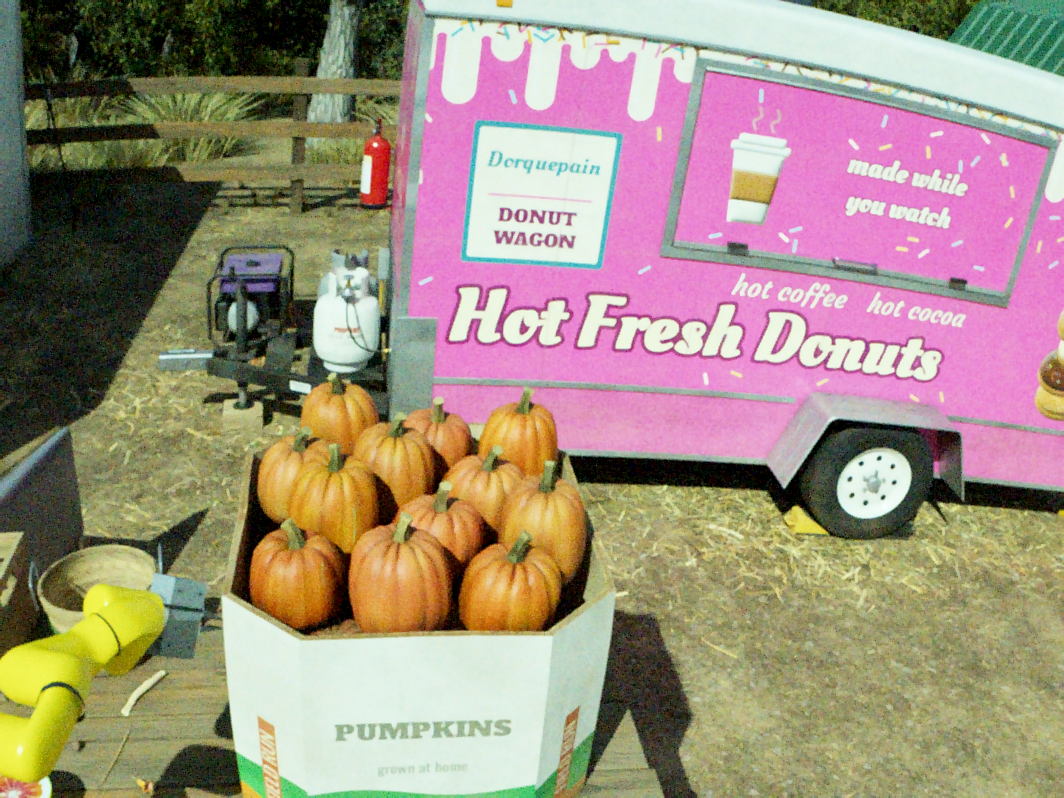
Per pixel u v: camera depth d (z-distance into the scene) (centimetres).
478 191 359.2
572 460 503.3
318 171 775.7
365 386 536.1
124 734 191.1
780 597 439.4
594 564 183.3
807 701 387.9
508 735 171.8
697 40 335.4
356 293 441.8
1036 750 390.5
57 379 500.9
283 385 451.8
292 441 181.1
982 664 429.4
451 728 167.9
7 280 615.9
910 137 376.7
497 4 310.6
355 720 162.0
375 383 540.8
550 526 170.1
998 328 449.4
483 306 392.0
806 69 351.2
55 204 752.2
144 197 754.6
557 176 362.3
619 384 429.6
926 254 415.3
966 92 367.3
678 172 370.4
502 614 160.3
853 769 363.1
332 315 434.4
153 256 676.1
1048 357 465.5
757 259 403.0
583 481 488.3
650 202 377.7
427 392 411.0
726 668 394.5
